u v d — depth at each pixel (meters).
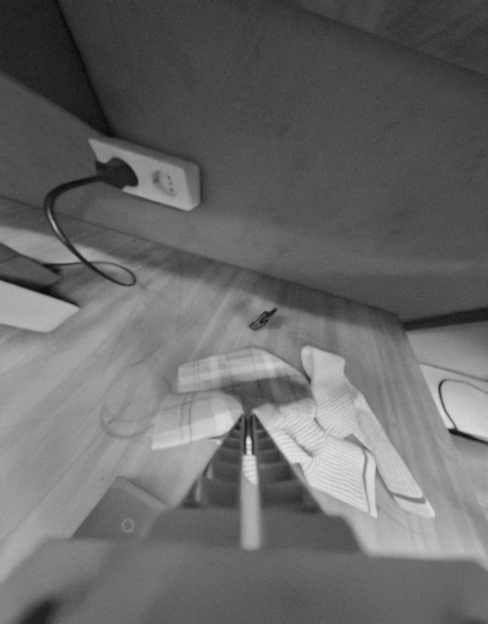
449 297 0.321
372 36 0.111
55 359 0.206
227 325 0.291
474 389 0.702
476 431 0.583
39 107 0.199
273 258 0.345
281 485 0.054
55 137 0.227
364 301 0.408
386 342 0.348
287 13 0.111
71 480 0.151
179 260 0.373
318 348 0.302
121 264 0.329
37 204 0.377
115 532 0.115
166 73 0.149
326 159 0.176
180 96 0.160
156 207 0.297
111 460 0.163
